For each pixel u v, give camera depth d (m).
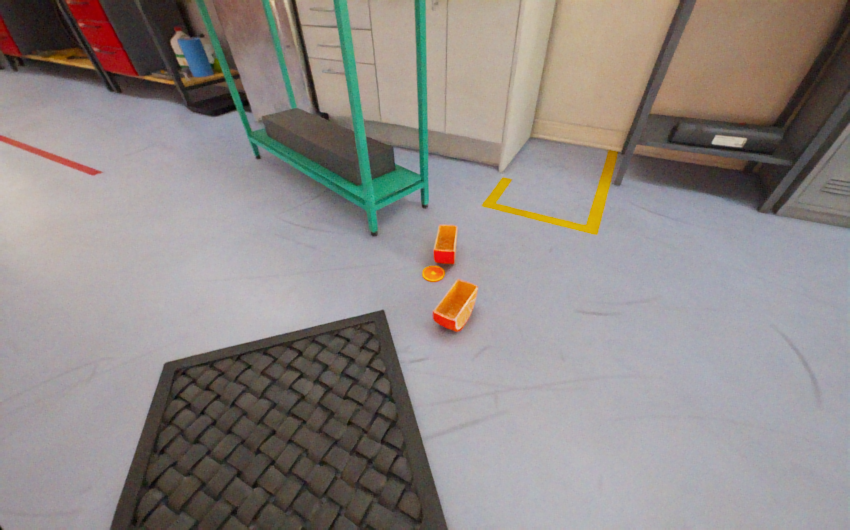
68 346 0.970
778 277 1.149
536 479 0.703
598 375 0.880
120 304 1.088
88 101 2.769
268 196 1.599
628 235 1.337
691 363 0.905
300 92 1.996
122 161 1.906
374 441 0.749
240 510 0.658
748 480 0.703
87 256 1.273
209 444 0.749
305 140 1.490
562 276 1.164
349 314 1.046
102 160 1.916
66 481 0.715
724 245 1.282
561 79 1.882
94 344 0.973
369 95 1.845
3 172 1.809
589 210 1.477
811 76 1.434
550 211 1.474
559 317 1.028
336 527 0.635
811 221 1.392
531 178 1.706
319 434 0.776
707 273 1.167
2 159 1.933
